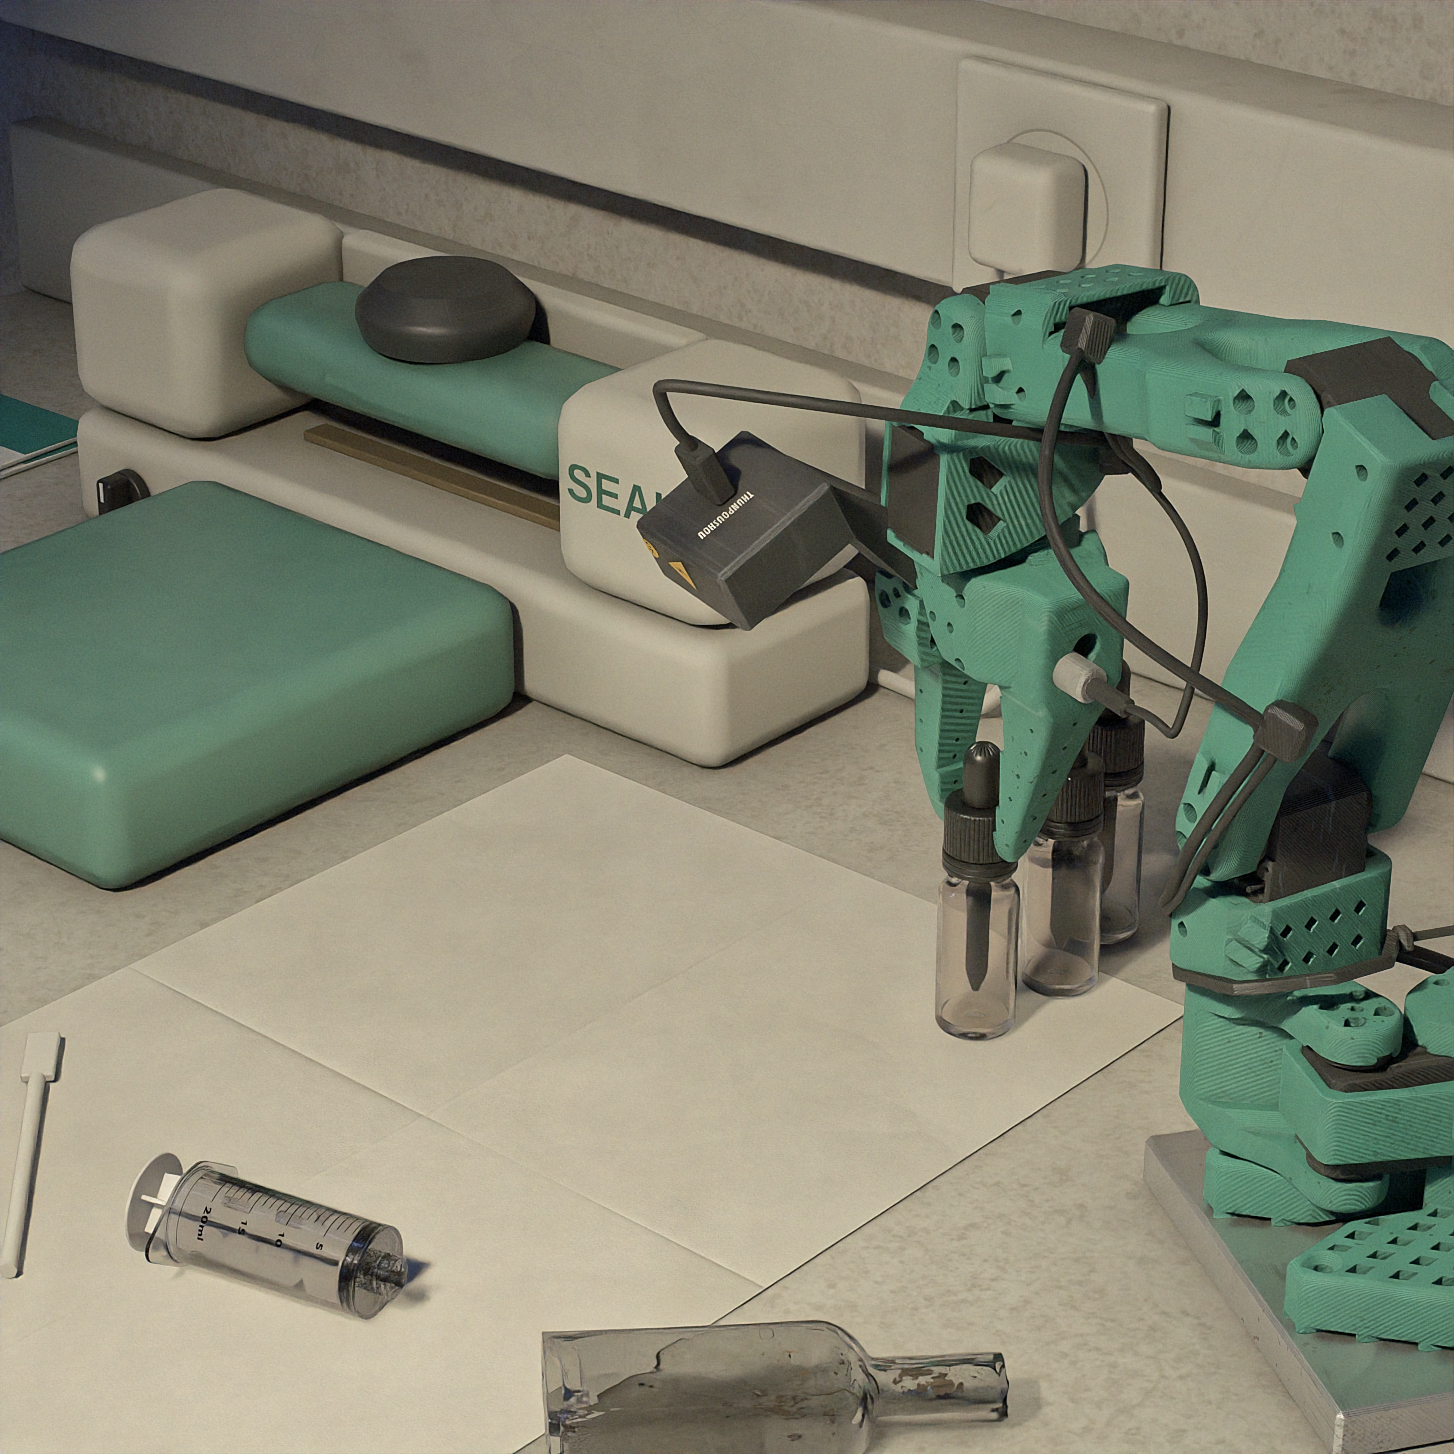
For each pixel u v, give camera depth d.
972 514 1.026
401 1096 1.098
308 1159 1.068
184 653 1.258
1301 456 0.897
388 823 1.255
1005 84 1.256
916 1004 1.146
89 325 1.433
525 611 1.317
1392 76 1.223
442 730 1.299
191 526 1.357
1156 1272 1.017
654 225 1.474
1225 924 0.963
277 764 1.240
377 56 1.475
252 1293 1.008
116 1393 0.967
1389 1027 0.959
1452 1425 0.946
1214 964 0.971
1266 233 1.216
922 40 1.286
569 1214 1.042
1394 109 1.203
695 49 1.359
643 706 1.292
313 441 1.428
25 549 1.338
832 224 1.342
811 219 1.349
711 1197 1.050
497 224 1.535
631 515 1.264
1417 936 0.986
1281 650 0.909
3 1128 1.082
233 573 1.318
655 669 1.282
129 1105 1.094
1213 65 1.249
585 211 1.498
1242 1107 1.002
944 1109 1.091
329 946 1.178
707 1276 1.015
